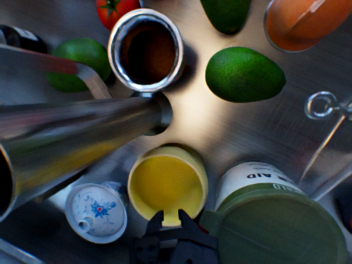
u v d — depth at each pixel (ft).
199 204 0.929
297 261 0.628
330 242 0.597
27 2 0.964
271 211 0.605
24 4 0.968
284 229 0.611
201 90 0.925
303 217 0.594
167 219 0.943
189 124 0.969
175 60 0.619
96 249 1.083
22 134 0.271
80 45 0.772
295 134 0.902
